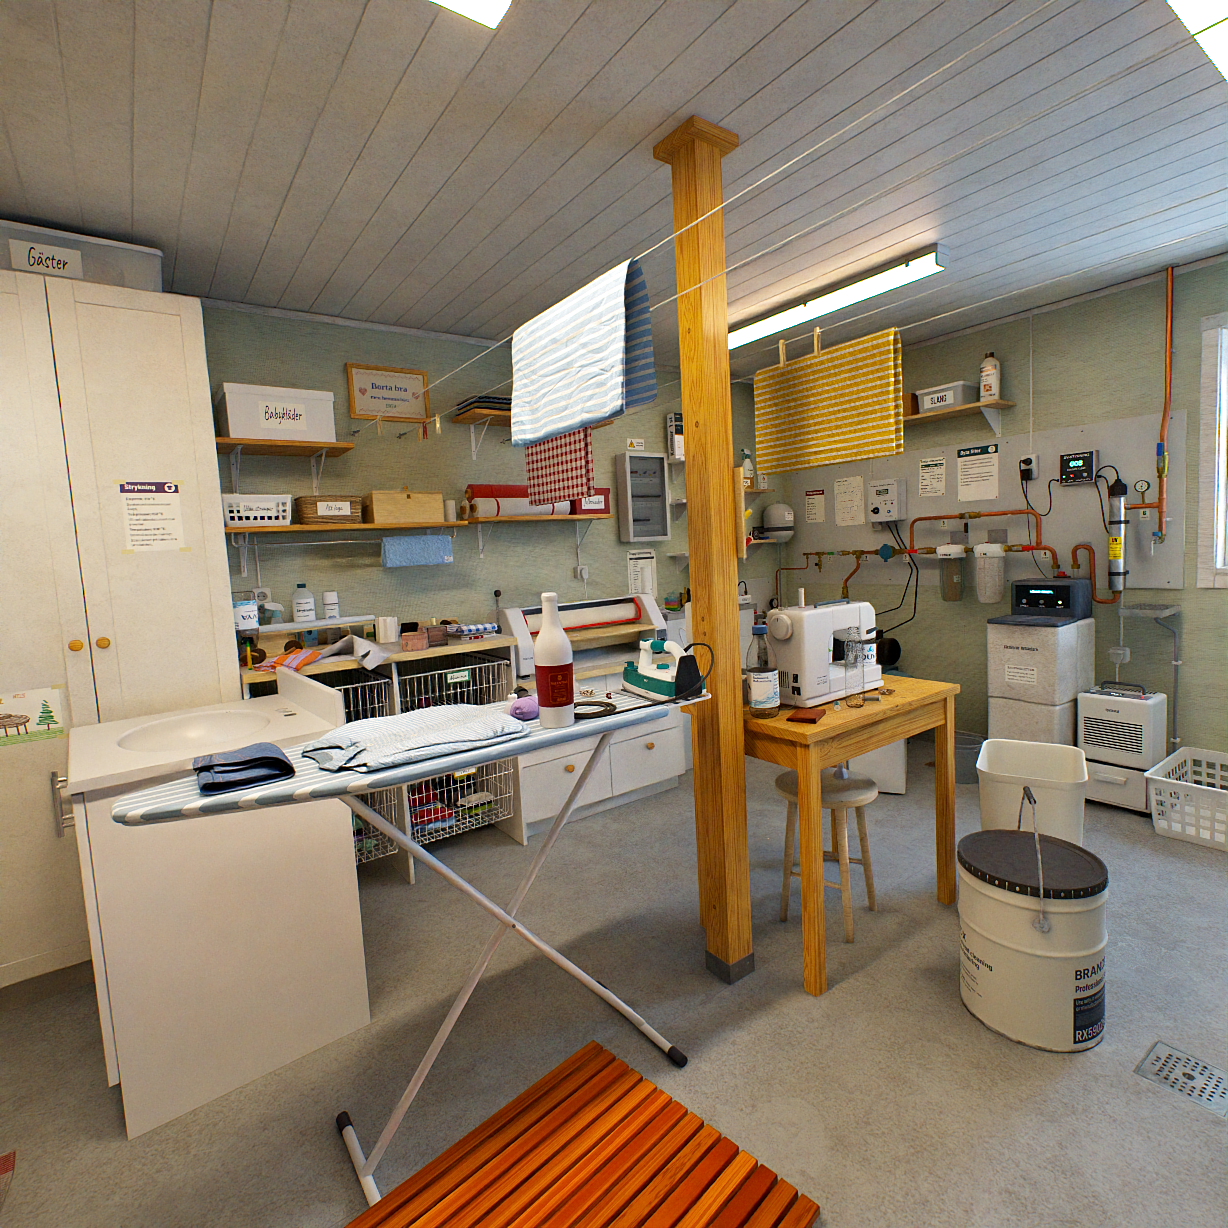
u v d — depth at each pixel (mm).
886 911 2216
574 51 1421
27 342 1874
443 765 1216
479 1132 1401
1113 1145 1344
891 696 2080
